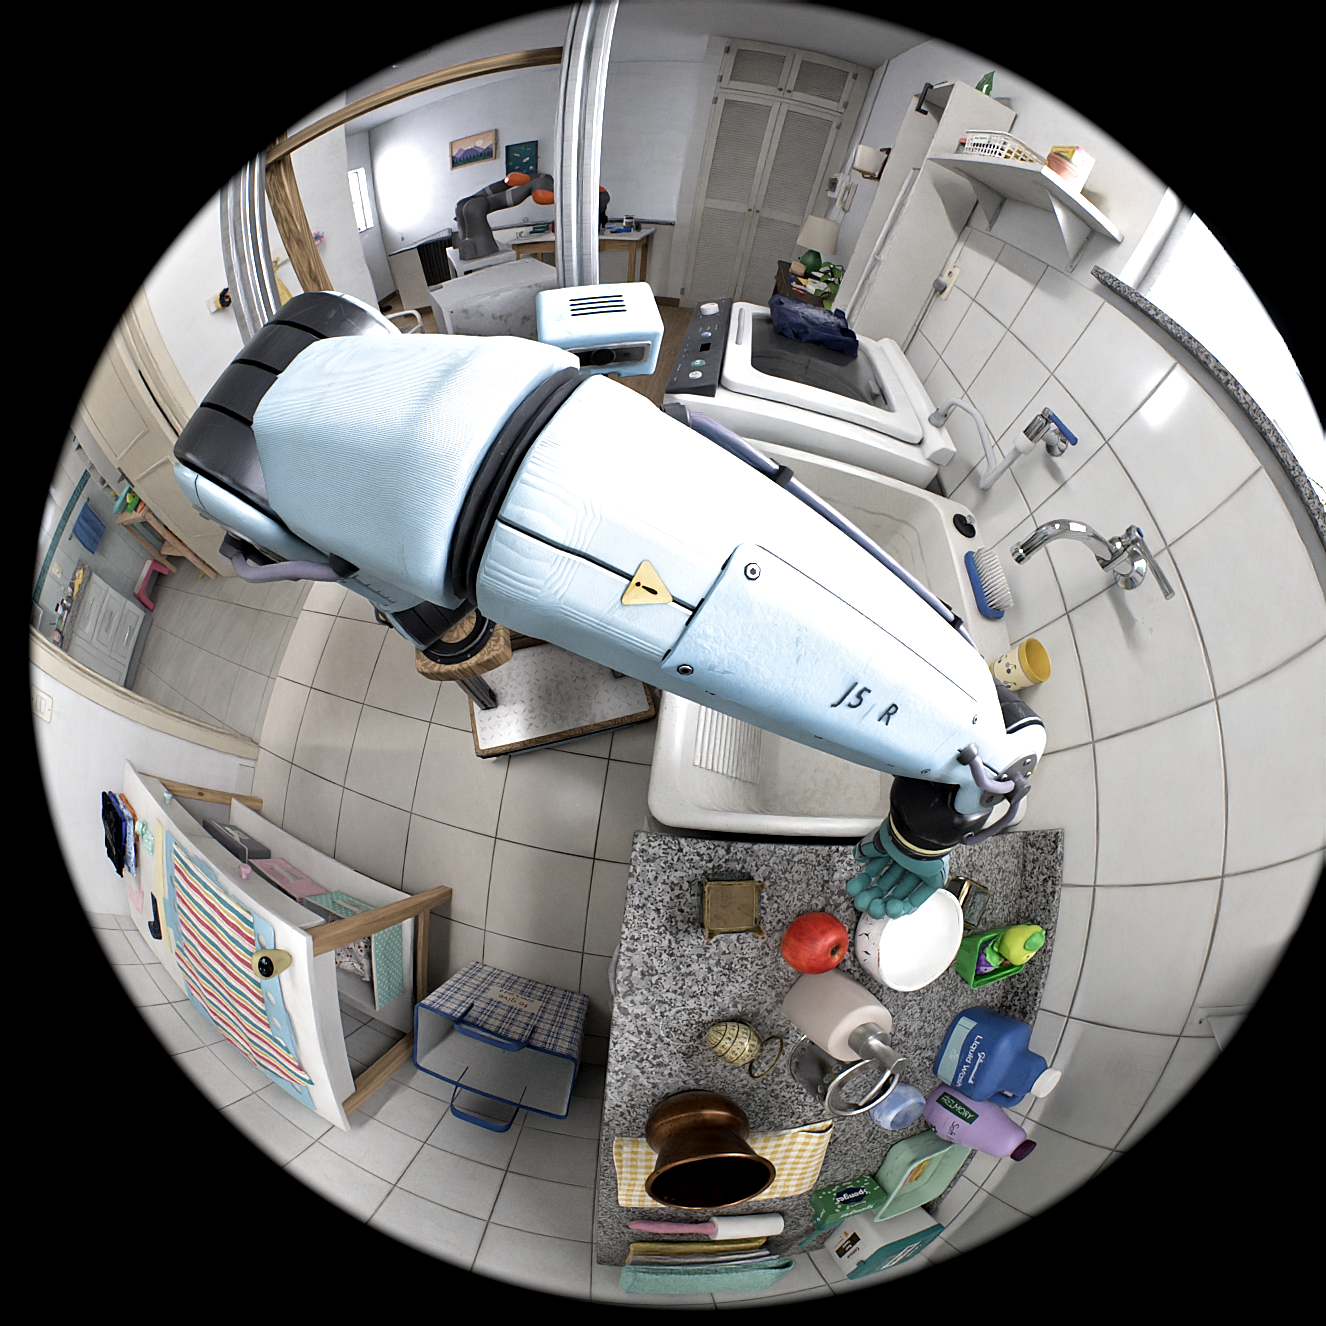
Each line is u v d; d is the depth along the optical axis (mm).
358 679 1175
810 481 671
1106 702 337
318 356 60
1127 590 312
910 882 294
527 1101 493
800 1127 232
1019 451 460
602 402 76
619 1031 285
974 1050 234
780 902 362
